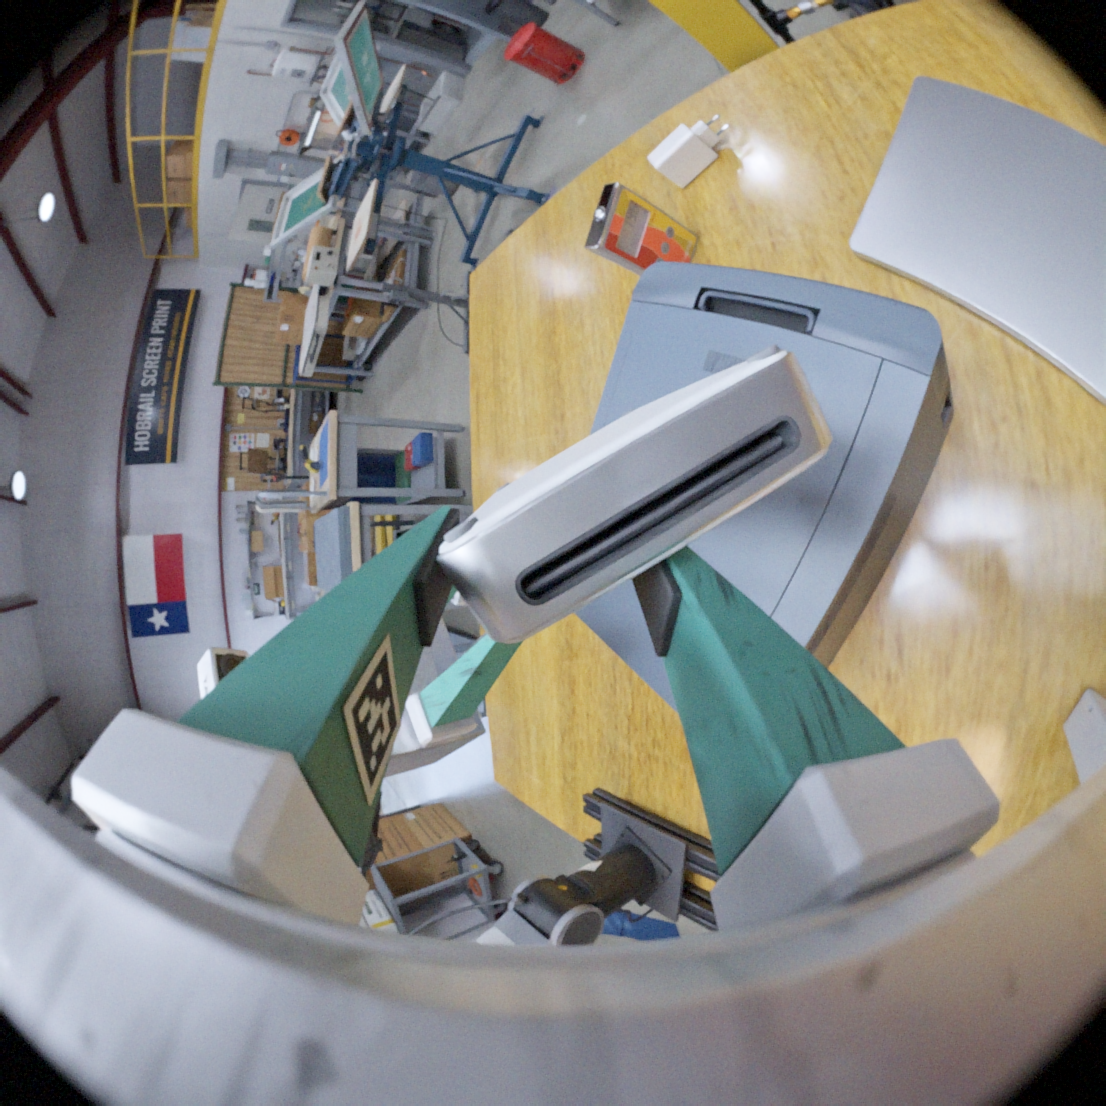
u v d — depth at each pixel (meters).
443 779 3.462
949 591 0.228
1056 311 0.123
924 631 0.243
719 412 0.064
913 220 0.189
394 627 0.058
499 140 1.922
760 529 0.201
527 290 0.597
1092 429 0.127
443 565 0.071
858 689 0.285
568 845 2.093
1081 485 0.141
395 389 3.825
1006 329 0.163
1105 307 0.088
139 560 4.622
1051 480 0.160
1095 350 0.106
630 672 0.484
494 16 1.735
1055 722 0.152
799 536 0.185
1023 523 0.180
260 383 4.081
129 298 4.169
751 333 0.192
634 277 0.435
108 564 4.411
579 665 0.555
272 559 6.123
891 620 0.265
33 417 3.342
